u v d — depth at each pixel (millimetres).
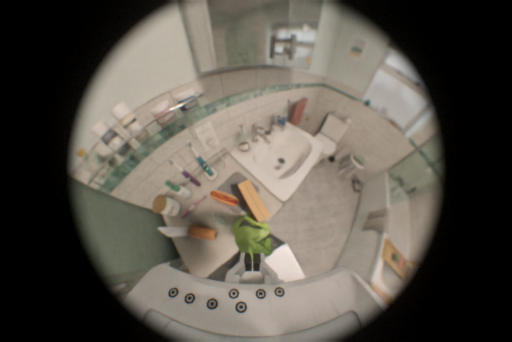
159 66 121
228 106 391
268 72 384
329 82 888
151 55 86
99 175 83
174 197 432
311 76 655
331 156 1563
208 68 174
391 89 386
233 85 331
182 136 322
